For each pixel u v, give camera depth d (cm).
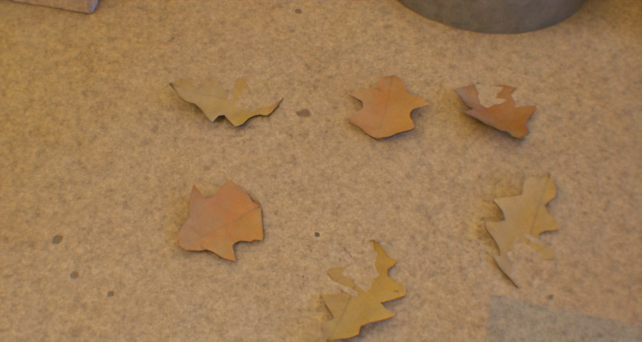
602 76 80.7
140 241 70.2
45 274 68.4
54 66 82.2
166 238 70.3
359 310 65.7
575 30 84.5
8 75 81.6
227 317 66.0
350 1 87.1
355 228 70.7
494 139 76.1
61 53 83.2
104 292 67.4
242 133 76.8
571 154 75.0
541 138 76.2
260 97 79.4
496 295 66.7
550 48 83.0
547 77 80.6
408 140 76.2
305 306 66.5
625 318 65.2
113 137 76.8
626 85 80.0
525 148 75.5
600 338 64.2
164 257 69.3
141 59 82.5
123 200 72.7
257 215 70.9
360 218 71.3
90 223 71.3
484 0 80.5
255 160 75.0
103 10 86.8
